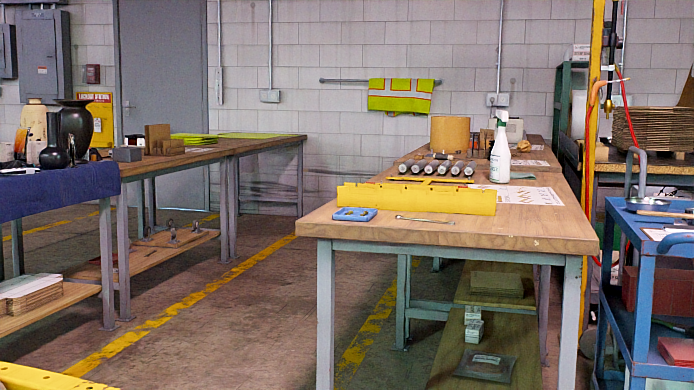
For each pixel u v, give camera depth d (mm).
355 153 6361
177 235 4520
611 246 2468
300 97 6414
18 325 2845
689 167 3206
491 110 5931
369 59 6208
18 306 2959
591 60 3125
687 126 3511
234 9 6451
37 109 3306
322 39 6287
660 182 3291
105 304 3412
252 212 6694
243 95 6548
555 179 2766
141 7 6684
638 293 1748
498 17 5888
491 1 5884
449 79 6061
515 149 3991
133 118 6871
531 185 2573
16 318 2927
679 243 1619
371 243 1809
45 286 3119
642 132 3562
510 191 2402
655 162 3327
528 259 1716
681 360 1788
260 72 6475
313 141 6443
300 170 6377
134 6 6700
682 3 5531
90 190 3128
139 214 4893
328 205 2055
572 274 1690
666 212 2126
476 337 2706
